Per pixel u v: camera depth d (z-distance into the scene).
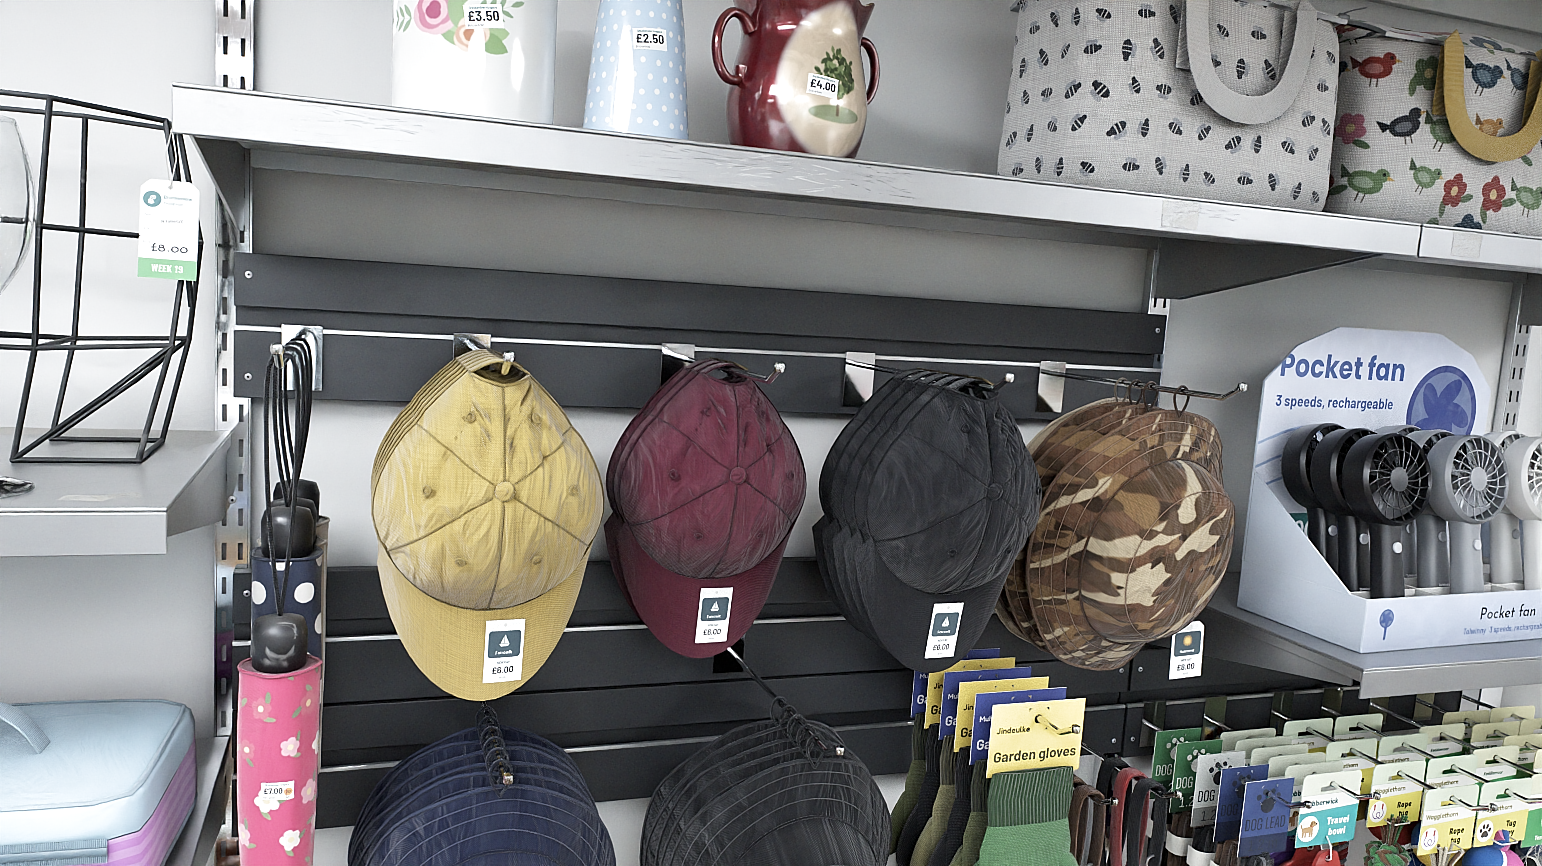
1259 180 1.039
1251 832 1.221
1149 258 1.341
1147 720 1.399
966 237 1.259
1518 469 1.222
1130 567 1.052
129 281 0.985
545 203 1.097
